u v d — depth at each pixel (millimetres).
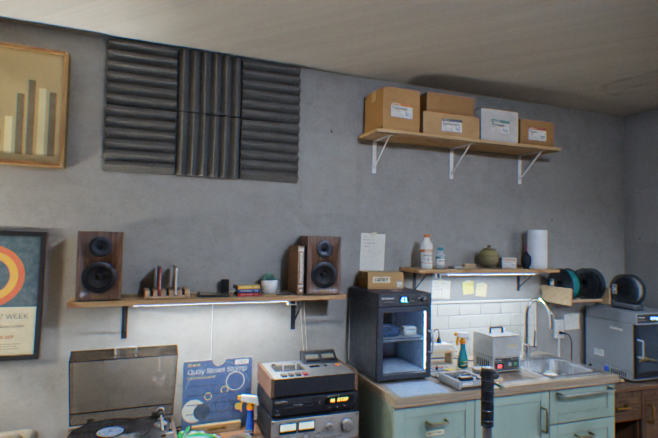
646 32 2058
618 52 2278
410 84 2807
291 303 2322
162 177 2302
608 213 3348
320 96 2605
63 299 2140
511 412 2315
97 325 2185
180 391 2305
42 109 2078
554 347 3141
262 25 2059
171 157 2278
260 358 2447
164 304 2077
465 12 1903
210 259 2372
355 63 2485
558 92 2905
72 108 2174
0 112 2022
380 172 2723
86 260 1977
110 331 2204
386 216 2728
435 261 2837
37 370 2098
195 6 1903
